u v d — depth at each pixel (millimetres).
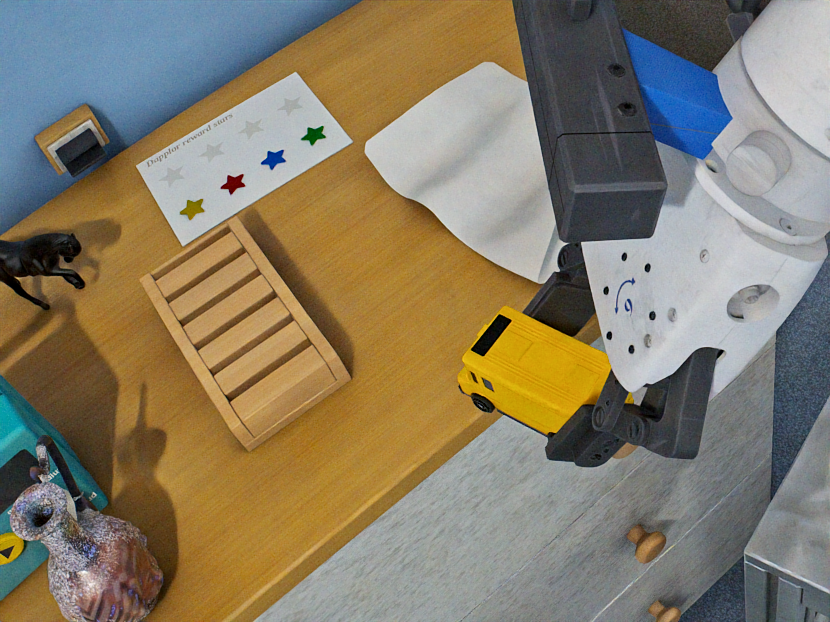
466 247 712
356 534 602
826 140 366
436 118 762
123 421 616
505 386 488
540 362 492
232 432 589
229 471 601
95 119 719
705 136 378
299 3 833
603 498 868
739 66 376
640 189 312
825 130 364
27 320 655
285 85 798
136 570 512
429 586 722
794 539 644
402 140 744
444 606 757
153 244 701
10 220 717
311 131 768
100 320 660
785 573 633
